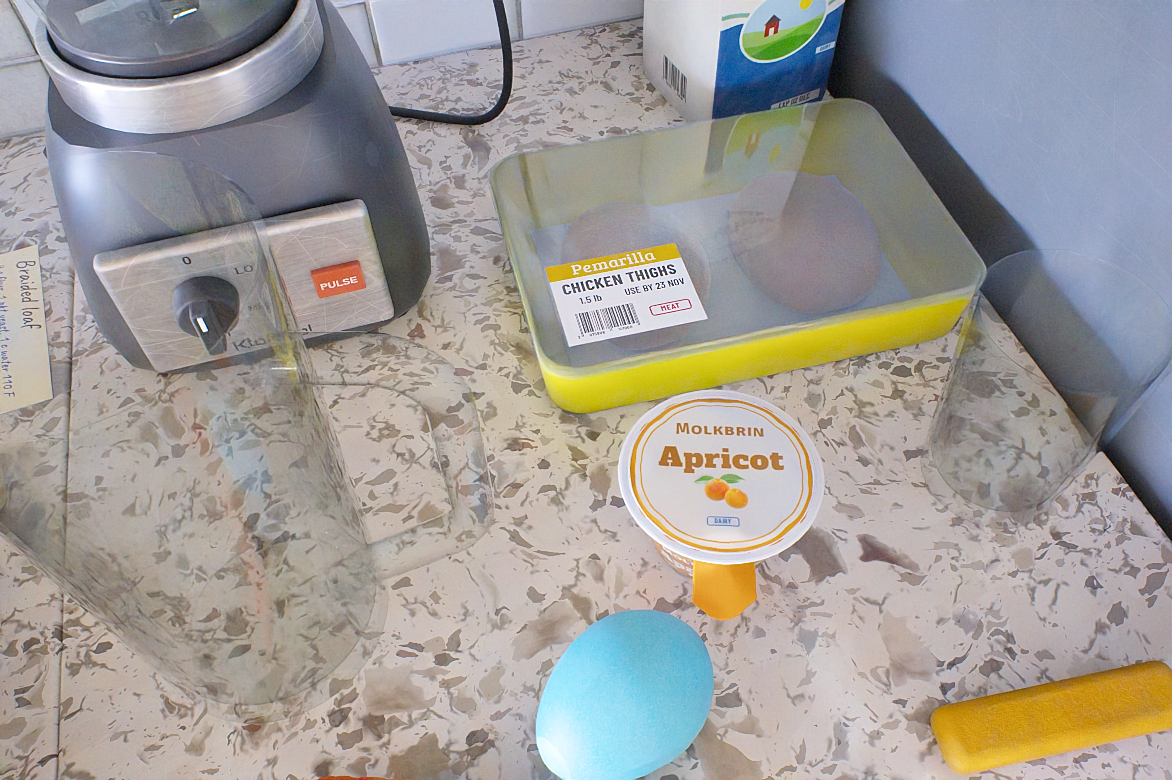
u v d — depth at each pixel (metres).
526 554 0.448
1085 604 0.428
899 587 0.434
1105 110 0.434
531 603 0.433
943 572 0.438
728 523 0.392
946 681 0.408
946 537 0.449
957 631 0.421
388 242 0.488
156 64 0.406
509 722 0.401
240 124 0.427
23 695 0.412
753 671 0.412
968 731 0.380
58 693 0.413
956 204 0.564
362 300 0.490
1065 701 0.386
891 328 0.494
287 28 0.429
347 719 0.403
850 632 0.422
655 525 0.393
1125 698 0.387
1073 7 0.438
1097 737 0.380
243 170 0.434
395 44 0.674
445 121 0.642
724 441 0.417
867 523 0.454
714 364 0.481
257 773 0.390
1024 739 0.378
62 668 0.419
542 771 0.388
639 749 0.347
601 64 0.684
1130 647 0.415
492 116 0.629
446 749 0.394
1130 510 0.456
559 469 0.476
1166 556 0.441
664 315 0.474
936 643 0.418
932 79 0.557
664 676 0.353
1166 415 0.444
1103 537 0.448
